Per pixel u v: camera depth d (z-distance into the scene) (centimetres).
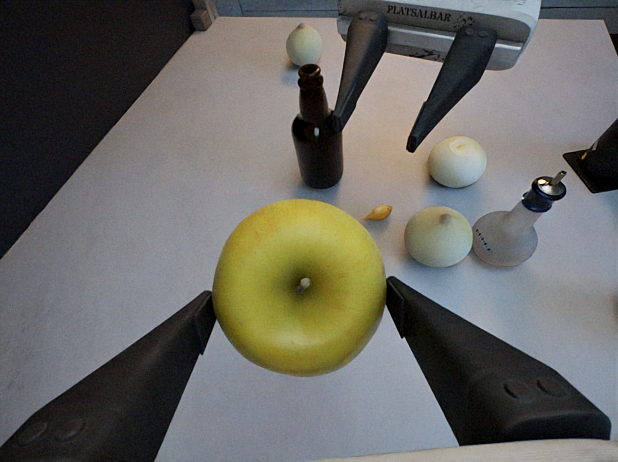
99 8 56.1
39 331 40.8
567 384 6.2
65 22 51.1
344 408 32.1
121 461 6.2
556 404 5.7
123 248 46.4
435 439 29.9
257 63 69.2
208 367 35.9
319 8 115.8
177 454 31.7
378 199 45.7
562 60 57.4
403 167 48.3
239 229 11.1
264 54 70.9
